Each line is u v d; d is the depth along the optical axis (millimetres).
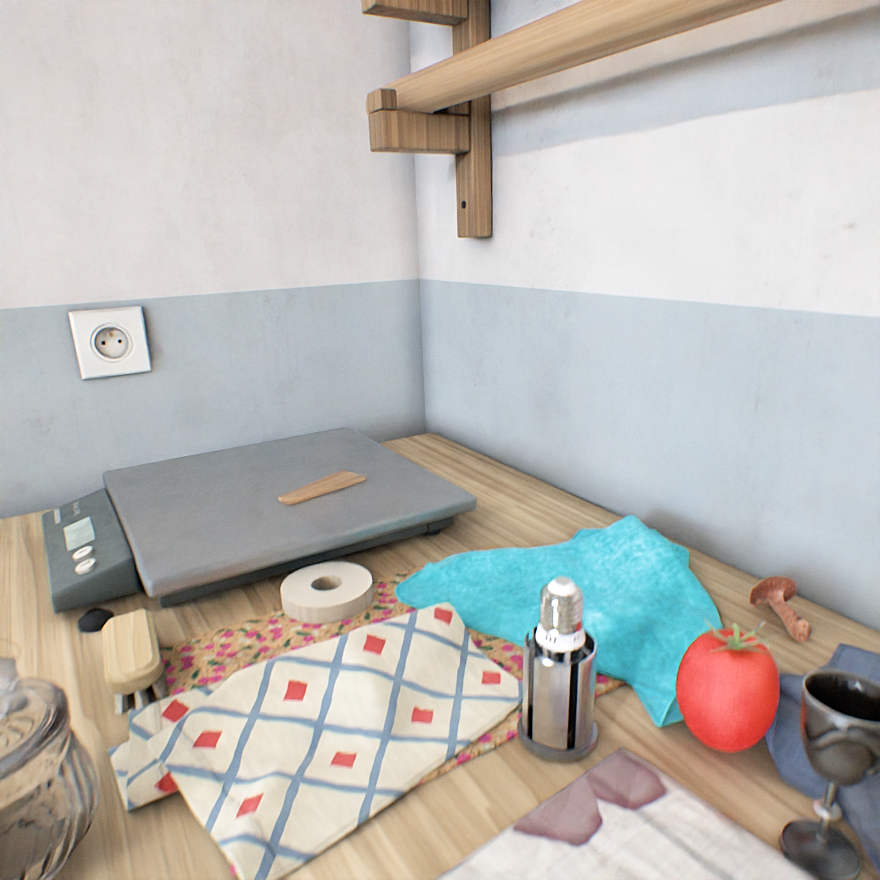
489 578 619
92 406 861
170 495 740
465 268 939
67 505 755
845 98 484
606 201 696
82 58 762
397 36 937
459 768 411
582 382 780
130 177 816
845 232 502
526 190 798
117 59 779
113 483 783
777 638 528
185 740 415
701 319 625
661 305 661
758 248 563
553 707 403
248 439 978
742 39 540
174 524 664
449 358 1023
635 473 736
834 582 563
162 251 855
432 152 819
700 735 408
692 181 605
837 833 354
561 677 395
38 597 627
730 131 564
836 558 558
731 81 555
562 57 568
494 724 439
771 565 612
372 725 430
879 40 459
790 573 597
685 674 408
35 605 614
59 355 827
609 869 339
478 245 902
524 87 767
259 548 607
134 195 823
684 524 690
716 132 575
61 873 352
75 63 760
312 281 966
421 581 621
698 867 338
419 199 1008
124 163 809
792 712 442
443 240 973
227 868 352
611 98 664
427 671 474
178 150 835
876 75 464
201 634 555
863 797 365
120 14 769
